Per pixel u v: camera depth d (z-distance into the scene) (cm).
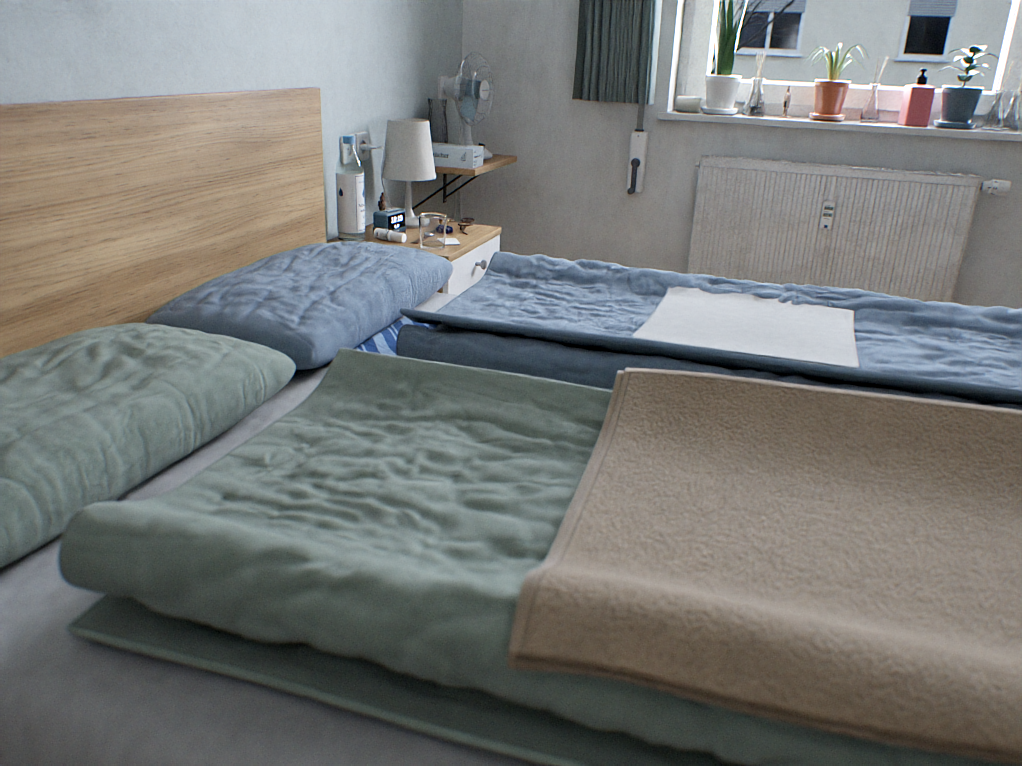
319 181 231.7
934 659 67.7
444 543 93.1
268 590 79.9
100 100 155.1
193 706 82.8
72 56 153.1
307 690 81.6
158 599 84.2
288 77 218.5
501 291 189.9
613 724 71.7
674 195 320.4
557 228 338.4
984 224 292.1
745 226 307.3
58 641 90.4
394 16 269.3
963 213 285.0
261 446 113.7
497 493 104.0
